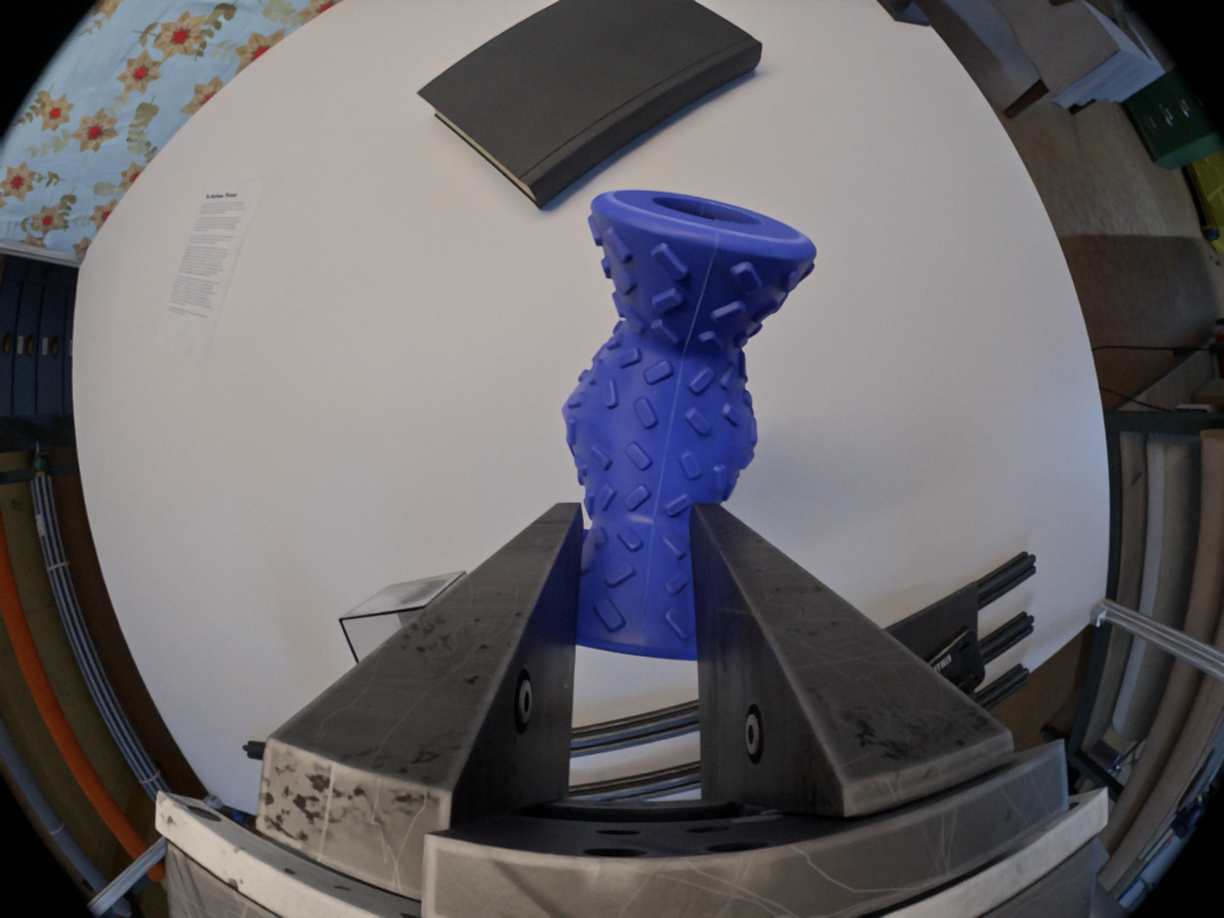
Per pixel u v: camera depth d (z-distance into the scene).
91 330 0.355
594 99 0.261
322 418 0.333
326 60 0.304
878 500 0.313
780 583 0.065
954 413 0.303
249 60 0.299
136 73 0.158
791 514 0.318
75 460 1.241
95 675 0.621
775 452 0.315
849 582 0.319
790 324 0.307
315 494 0.339
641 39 0.253
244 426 0.340
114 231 0.340
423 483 0.332
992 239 0.285
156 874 0.383
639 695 0.336
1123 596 0.725
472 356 0.322
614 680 0.336
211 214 0.326
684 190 0.303
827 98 0.285
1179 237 0.754
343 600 0.346
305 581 0.347
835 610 0.054
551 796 0.063
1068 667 1.021
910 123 0.281
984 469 0.304
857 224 0.296
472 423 0.326
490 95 0.264
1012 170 0.273
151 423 0.351
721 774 0.064
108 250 0.343
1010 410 0.298
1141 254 0.839
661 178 0.303
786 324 0.307
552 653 0.072
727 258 0.087
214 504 0.350
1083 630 1.006
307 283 0.325
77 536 1.288
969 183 0.282
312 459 0.337
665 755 0.340
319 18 0.297
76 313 0.358
